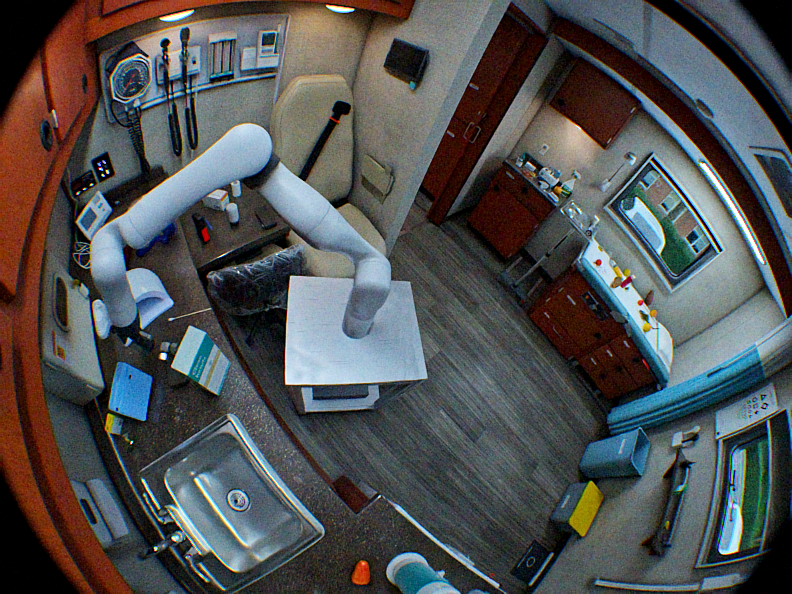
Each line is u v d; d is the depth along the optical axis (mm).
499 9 622
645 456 1321
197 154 939
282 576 368
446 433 1603
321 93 1044
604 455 1547
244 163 336
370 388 1470
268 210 1127
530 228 2199
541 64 1335
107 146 508
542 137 2069
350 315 767
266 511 551
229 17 498
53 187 147
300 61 927
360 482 1186
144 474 360
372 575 439
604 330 1866
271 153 395
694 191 1241
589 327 1948
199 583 256
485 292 2369
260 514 539
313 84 980
